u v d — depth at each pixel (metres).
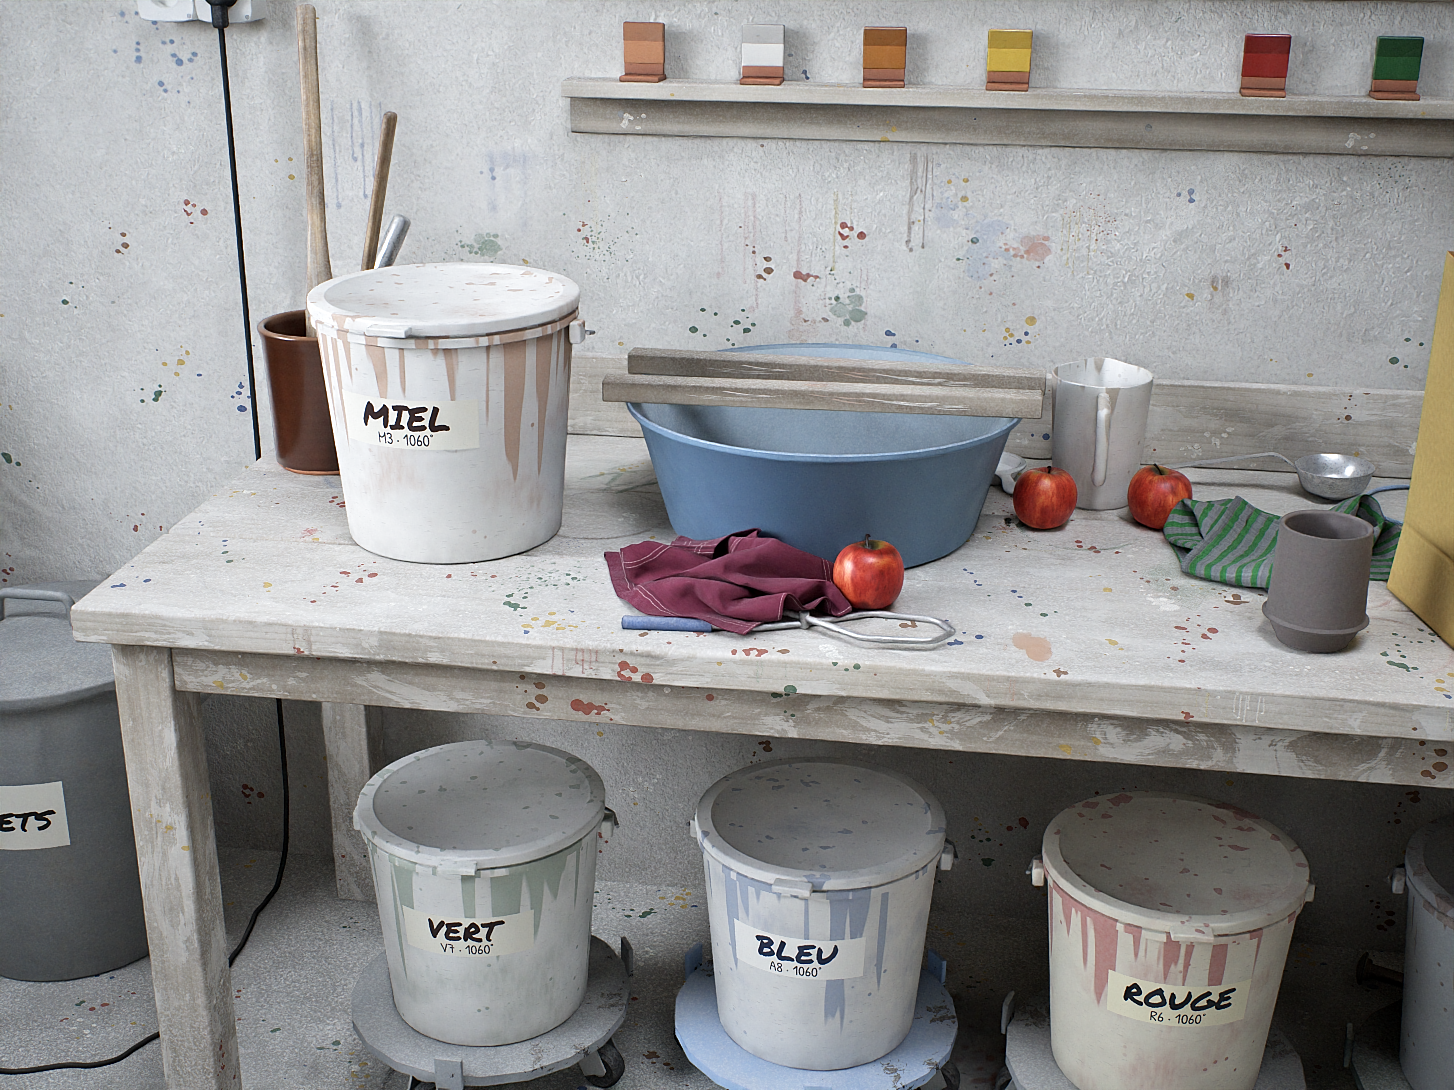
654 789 2.416
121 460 2.371
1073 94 1.973
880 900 1.881
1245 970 1.817
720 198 2.125
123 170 2.230
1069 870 1.867
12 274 2.303
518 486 1.815
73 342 2.322
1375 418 2.060
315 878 2.482
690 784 2.405
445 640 1.667
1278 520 1.894
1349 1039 1.980
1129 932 1.802
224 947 1.928
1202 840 1.931
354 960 2.300
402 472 1.783
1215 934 1.785
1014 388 1.888
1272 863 1.888
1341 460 2.043
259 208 2.220
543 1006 2.003
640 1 2.061
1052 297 2.104
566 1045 2.004
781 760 2.089
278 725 2.405
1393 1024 2.045
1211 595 1.756
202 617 1.702
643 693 1.691
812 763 2.084
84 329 2.314
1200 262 2.063
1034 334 2.122
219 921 1.911
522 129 2.134
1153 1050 1.854
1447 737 1.546
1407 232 2.016
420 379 1.736
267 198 2.213
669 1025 2.176
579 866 1.972
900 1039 2.001
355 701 1.743
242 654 1.745
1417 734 1.549
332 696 1.745
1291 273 2.051
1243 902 1.818
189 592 1.754
